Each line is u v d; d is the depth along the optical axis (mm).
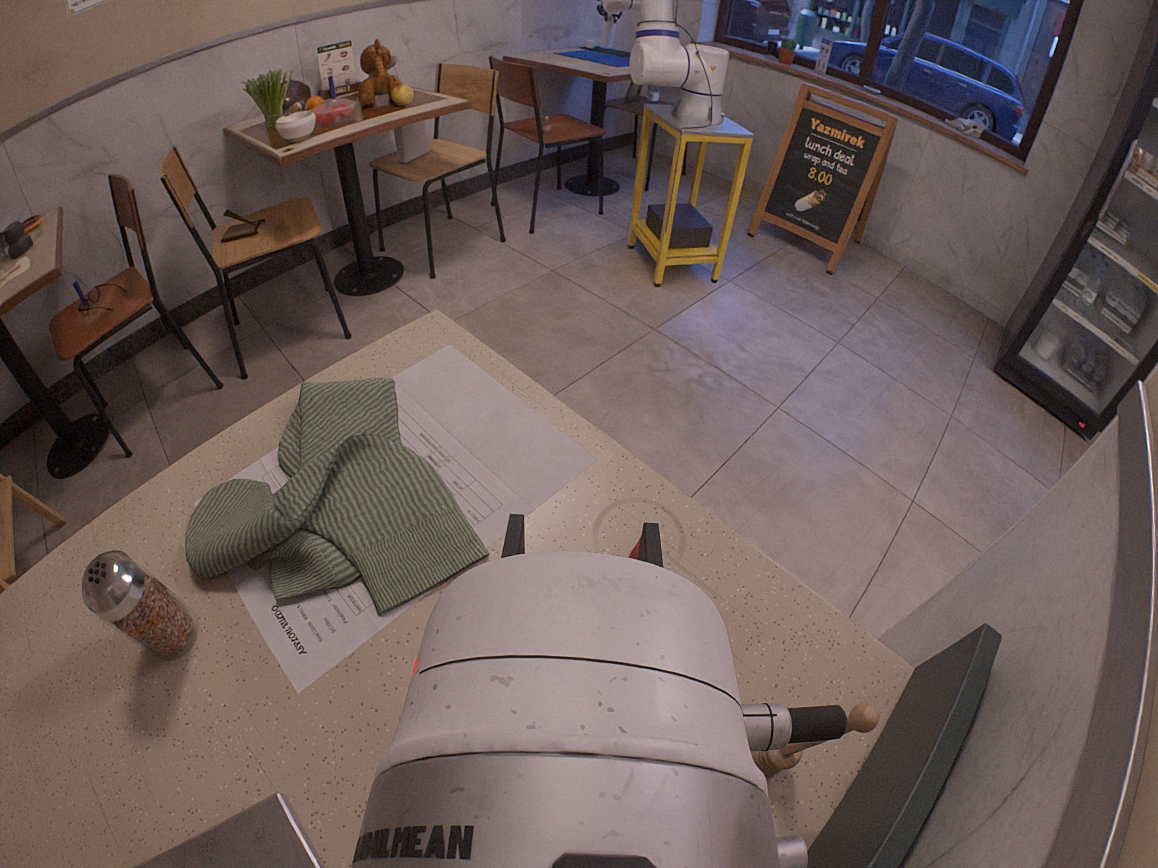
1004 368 1951
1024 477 1622
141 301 1301
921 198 2310
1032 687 181
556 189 2816
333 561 306
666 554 337
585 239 2434
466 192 2702
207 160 1610
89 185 1285
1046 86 1591
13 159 986
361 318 1966
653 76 1584
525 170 2905
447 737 72
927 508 1512
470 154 2009
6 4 645
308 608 295
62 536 1227
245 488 341
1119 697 110
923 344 2104
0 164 953
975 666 213
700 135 1694
